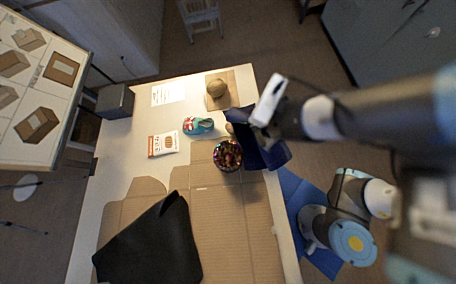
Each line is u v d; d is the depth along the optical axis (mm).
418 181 152
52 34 429
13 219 1425
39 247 1287
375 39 1066
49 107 381
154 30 1892
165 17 2227
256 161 478
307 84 185
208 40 1892
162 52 1951
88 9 1154
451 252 120
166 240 435
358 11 1164
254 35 1792
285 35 1712
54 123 381
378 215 347
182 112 601
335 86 1384
